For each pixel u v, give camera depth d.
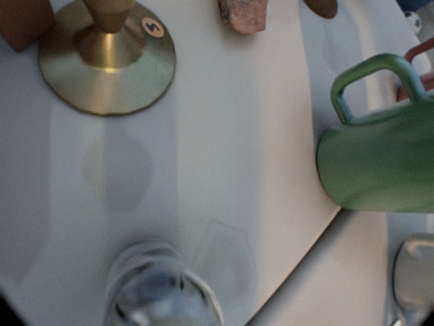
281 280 0.160
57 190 0.117
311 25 0.225
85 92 0.125
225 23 0.179
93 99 0.127
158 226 0.134
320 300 0.169
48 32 0.123
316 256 0.179
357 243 0.195
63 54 0.121
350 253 0.189
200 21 0.173
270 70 0.191
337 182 0.172
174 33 0.162
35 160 0.115
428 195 0.118
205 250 0.142
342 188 0.170
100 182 0.127
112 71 0.127
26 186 0.111
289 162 0.181
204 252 0.142
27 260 0.104
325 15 0.234
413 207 0.132
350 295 0.181
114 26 0.106
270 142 0.177
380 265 0.202
